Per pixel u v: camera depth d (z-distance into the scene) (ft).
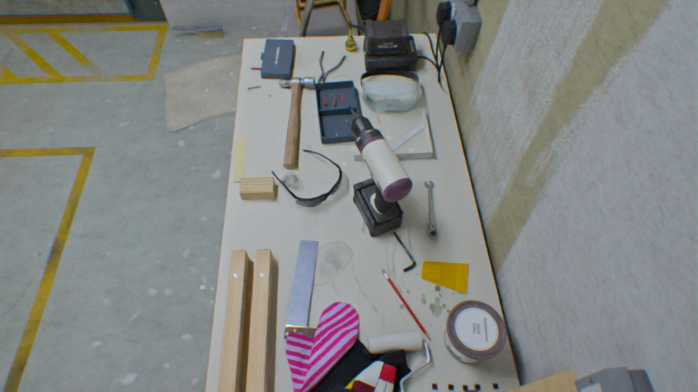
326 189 3.590
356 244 3.329
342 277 3.190
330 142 3.819
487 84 3.301
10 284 5.933
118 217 6.470
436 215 3.461
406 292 3.131
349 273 3.206
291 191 3.426
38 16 8.635
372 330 2.990
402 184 2.730
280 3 8.378
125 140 7.228
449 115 4.011
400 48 4.118
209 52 8.349
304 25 4.734
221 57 8.143
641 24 1.690
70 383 5.282
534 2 2.528
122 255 6.151
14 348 5.497
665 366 1.634
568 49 2.193
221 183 6.784
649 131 1.665
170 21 8.607
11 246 6.227
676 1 1.523
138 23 8.790
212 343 2.946
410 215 3.461
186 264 6.078
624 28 1.784
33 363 5.403
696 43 1.447
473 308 2.799
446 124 3.955
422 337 2.966
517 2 2.748
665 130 1.588
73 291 5.879
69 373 5.341
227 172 6.892
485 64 3.328
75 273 6.012
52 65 8.152
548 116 2.411
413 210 3.485
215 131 7.330
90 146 7.162
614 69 1.852
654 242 1.661
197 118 7.446
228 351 2.779
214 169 6.923
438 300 3.097
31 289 5.895
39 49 8.379
